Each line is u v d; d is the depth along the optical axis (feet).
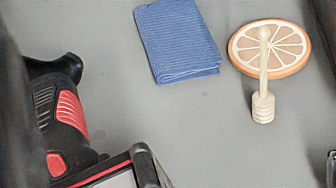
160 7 3.205
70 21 3.251
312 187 2.738
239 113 2.937
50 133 2.703
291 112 2.928
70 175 2.591
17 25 3.252
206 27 3.150
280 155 2.820
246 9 3.242
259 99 2.855
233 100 2.974
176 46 3.085
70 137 2.687
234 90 3.001
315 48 3.102
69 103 2.782
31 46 3.181
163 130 2.909
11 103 0.651
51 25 3.243
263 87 2.817
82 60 3.125
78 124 2.732
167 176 2.584
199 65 3.018
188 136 2.888
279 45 3.086
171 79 3.028
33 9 3.300
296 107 2.940
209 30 3.185
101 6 3.292
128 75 3.069
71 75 2.981
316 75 3.024
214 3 3.270
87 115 2.966
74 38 3.195
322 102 2.948
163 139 2.886
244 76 3.038
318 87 2.990
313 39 3.130
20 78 0.743
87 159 2.621
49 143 2.691
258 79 3.026
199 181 2.774
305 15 3.206
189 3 3.200
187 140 2.878
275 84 3.008
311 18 3.195
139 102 2.990
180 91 3.011
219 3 3.269
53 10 3.292
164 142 2.878
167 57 3.053
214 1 3.277
